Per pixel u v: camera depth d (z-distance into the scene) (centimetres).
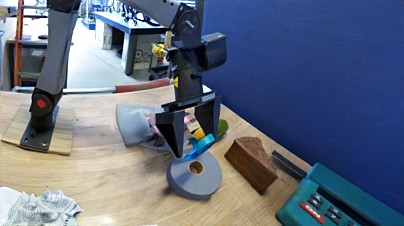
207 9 49.0
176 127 14.4
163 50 168.0
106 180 18.5
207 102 15.7
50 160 26.6
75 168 23.7
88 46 393.5
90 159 26.0
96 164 24.0
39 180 20.4
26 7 133.1
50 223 8.7
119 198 12.4
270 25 13.3
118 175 19.1
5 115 43.2
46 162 26.0
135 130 30.9
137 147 26.5
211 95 14.7
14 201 13.8
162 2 23.2
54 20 32.0
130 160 22.8
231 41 32.3
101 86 204.0
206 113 14.6
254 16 20.9
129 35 226.7
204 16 50.9
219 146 11.9
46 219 9.4
